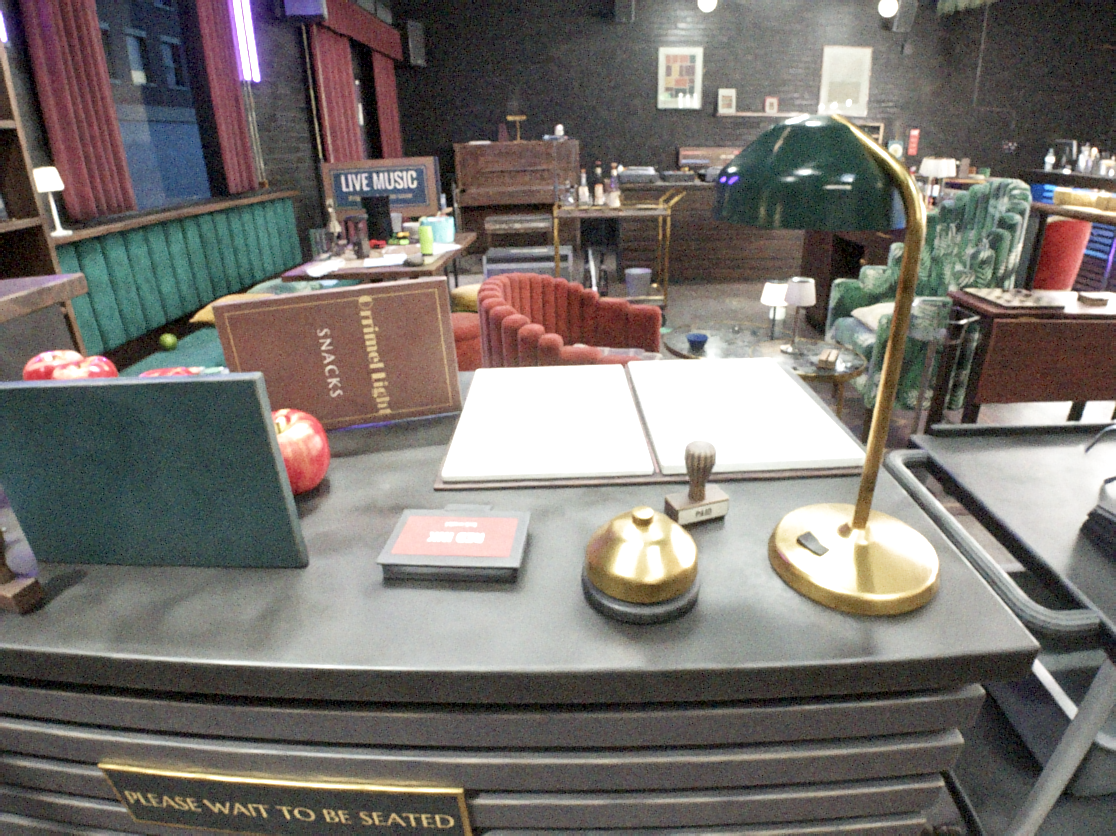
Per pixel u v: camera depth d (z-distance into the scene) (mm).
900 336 373
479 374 810
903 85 7015
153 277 2769
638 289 4266
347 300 640
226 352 629
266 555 457
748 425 634
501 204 7394
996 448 775
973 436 810
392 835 461
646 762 422
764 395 708
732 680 369
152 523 446
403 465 614
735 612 408
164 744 430
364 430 694
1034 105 7033
